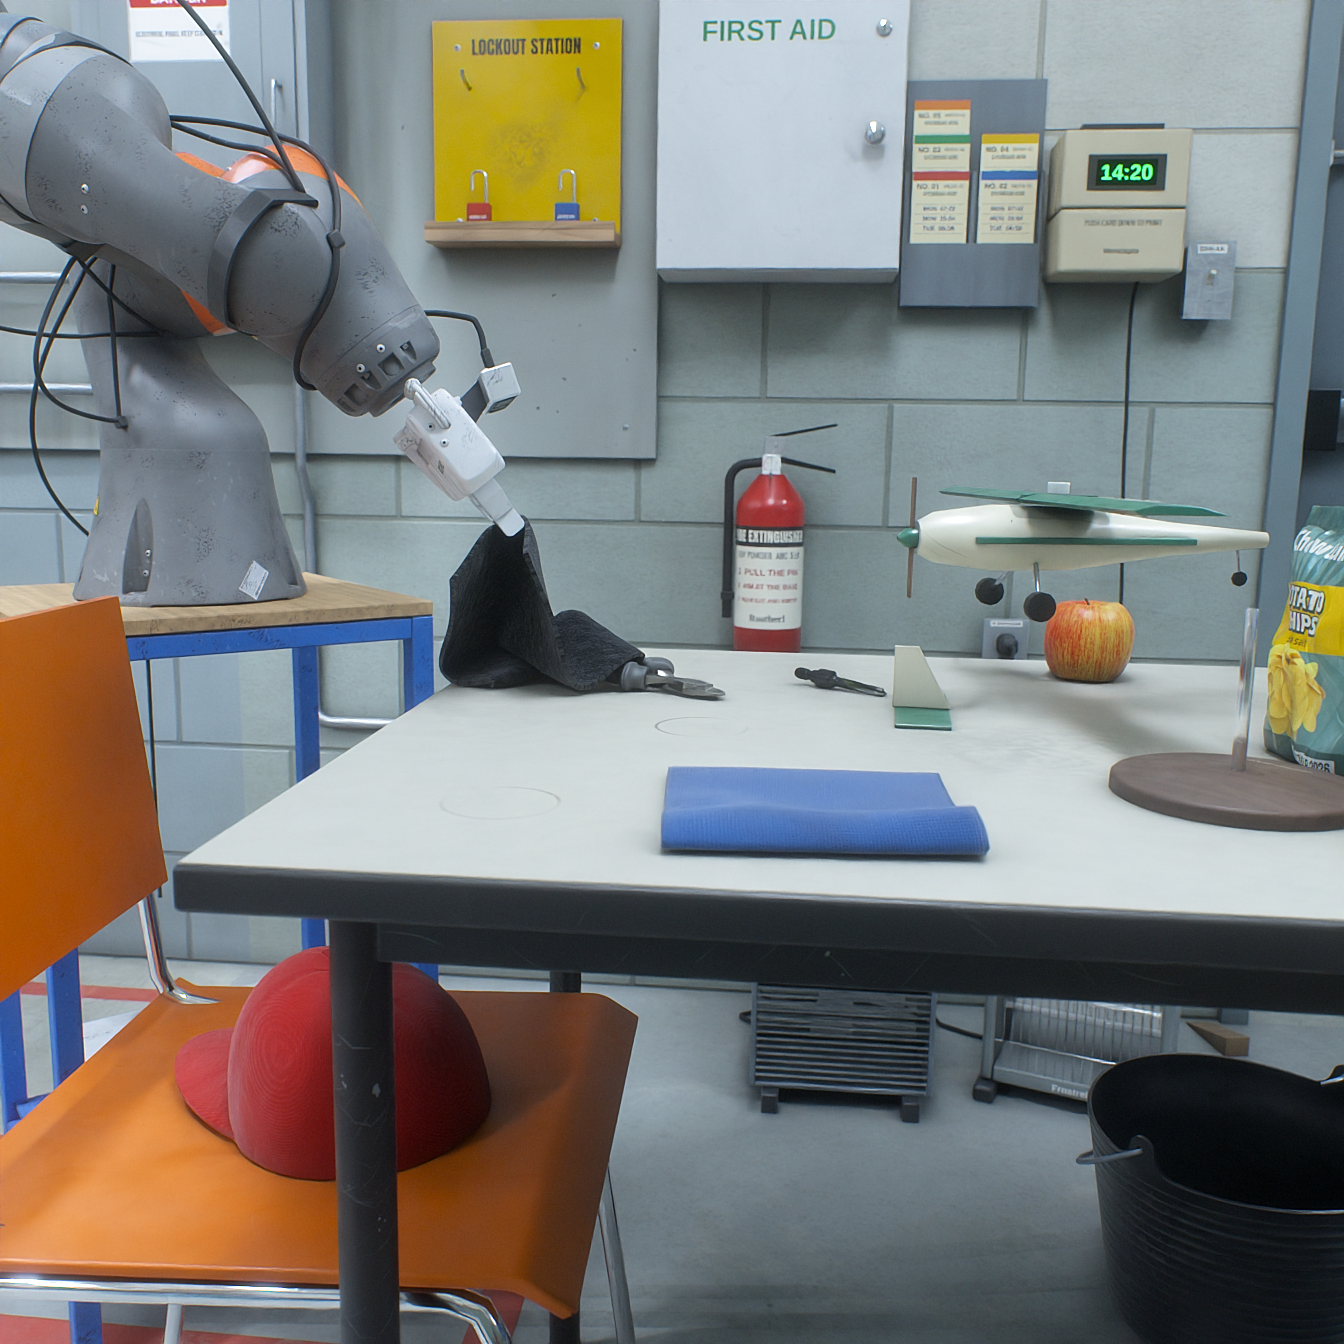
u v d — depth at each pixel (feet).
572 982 4.126
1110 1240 4.557
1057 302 6.560
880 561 6.865
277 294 2.961
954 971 2.026
